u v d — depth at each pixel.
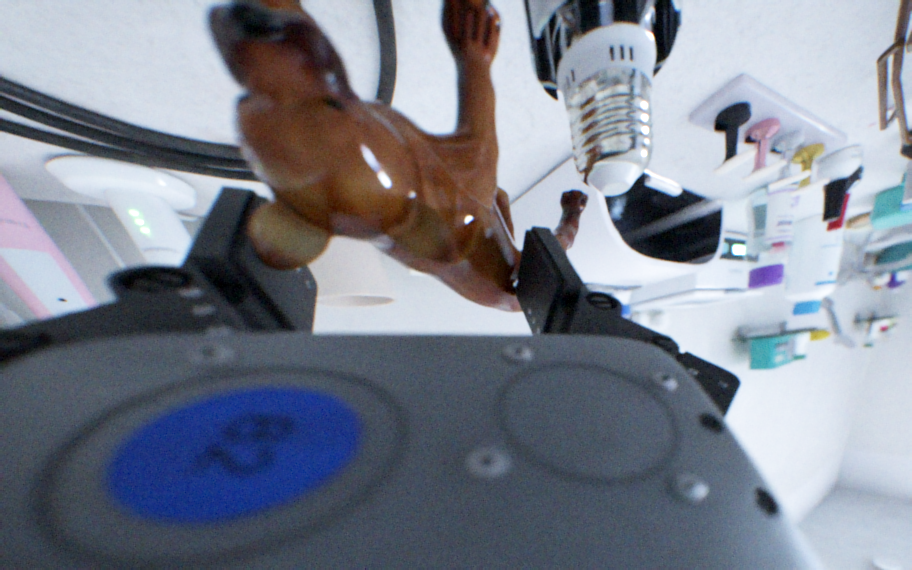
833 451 1.957
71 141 0.165
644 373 0.057
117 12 0.114
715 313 0.814
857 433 2.069
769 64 0.169
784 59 0.166
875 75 0.185
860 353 1.772
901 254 1.248
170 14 0.117
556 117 0.190
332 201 0.060
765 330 1.006
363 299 0.321
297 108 0.051
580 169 0.103
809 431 1.554
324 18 0.123
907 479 1.973
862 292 1.519
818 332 0.974
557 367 0.052
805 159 0.250
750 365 0.876
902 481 1.996
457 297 0.431
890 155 0.282
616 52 0.085
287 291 0.076
